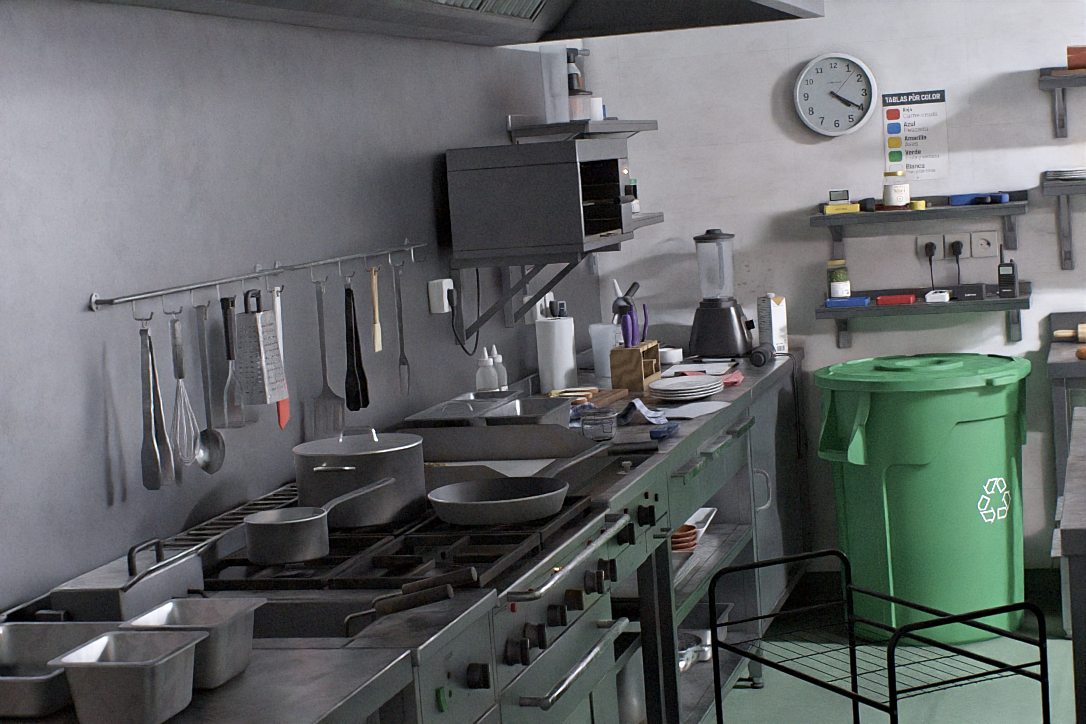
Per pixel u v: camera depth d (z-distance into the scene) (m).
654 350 6.186
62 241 3.456
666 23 5.748
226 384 3.936
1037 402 6.710
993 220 6.679
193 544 3.691
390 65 5.088
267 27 4.346
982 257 6.704
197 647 2.805
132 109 3.725
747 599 5.884
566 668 3.804
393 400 5.006
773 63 6.818
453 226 5.412
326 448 3.987
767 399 6.229
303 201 4.500
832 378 6.286
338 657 2.960
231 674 2.858
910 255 6.768
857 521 6.322
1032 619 6.494
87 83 3.564
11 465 3.265
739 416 5.723
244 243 4.184
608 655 4.116
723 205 6.922
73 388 3.471
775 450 6.334
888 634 6.278
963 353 6.652
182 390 3.877
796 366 6.622
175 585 3.349
